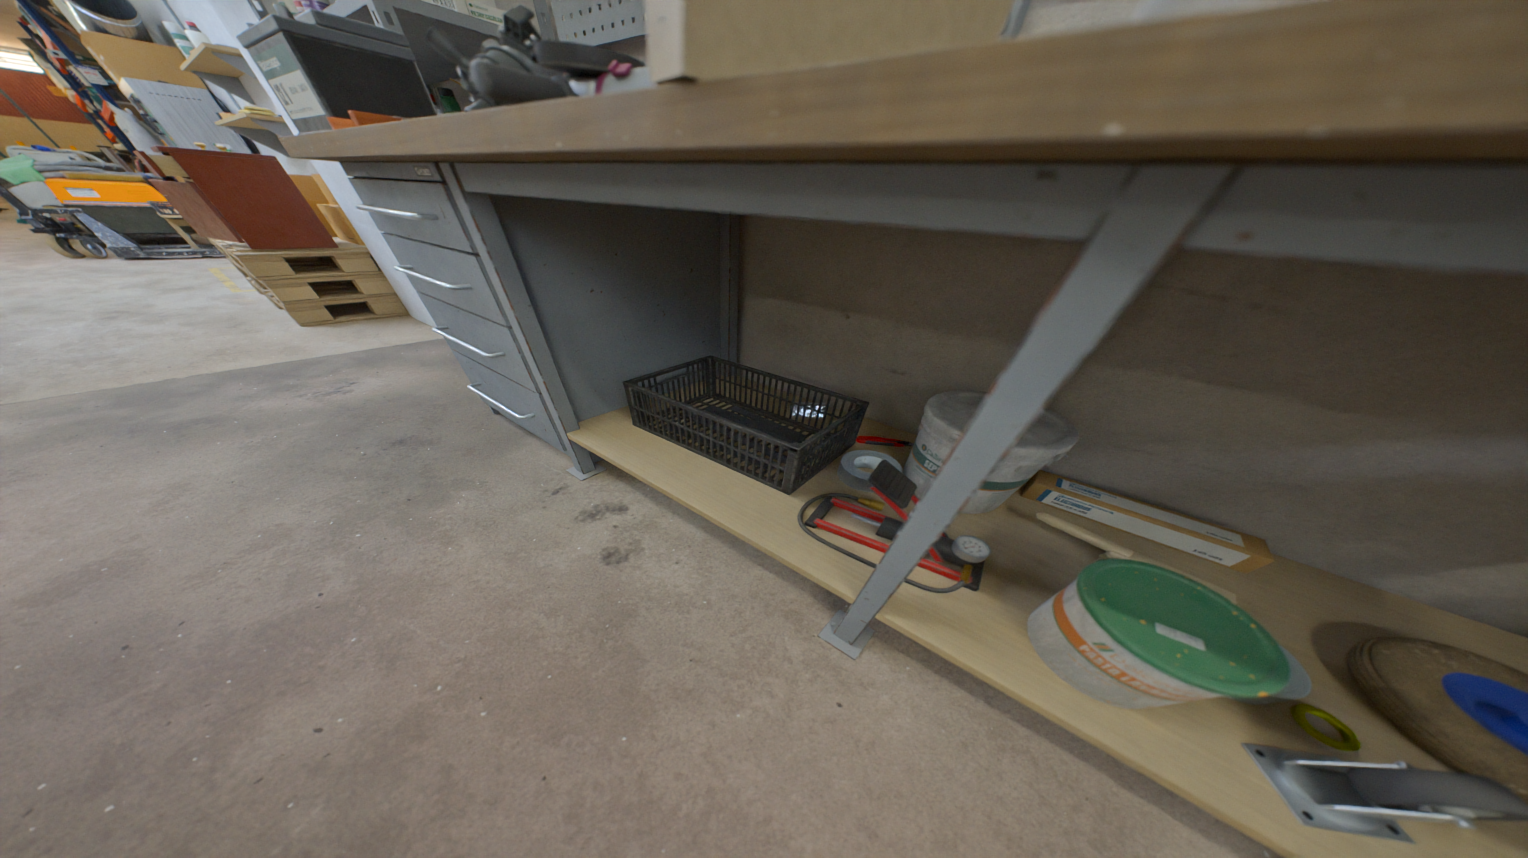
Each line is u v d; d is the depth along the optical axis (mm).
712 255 1049
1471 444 556
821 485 848
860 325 1010
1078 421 839
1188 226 192
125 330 1857
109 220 3293
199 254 3406
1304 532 723
